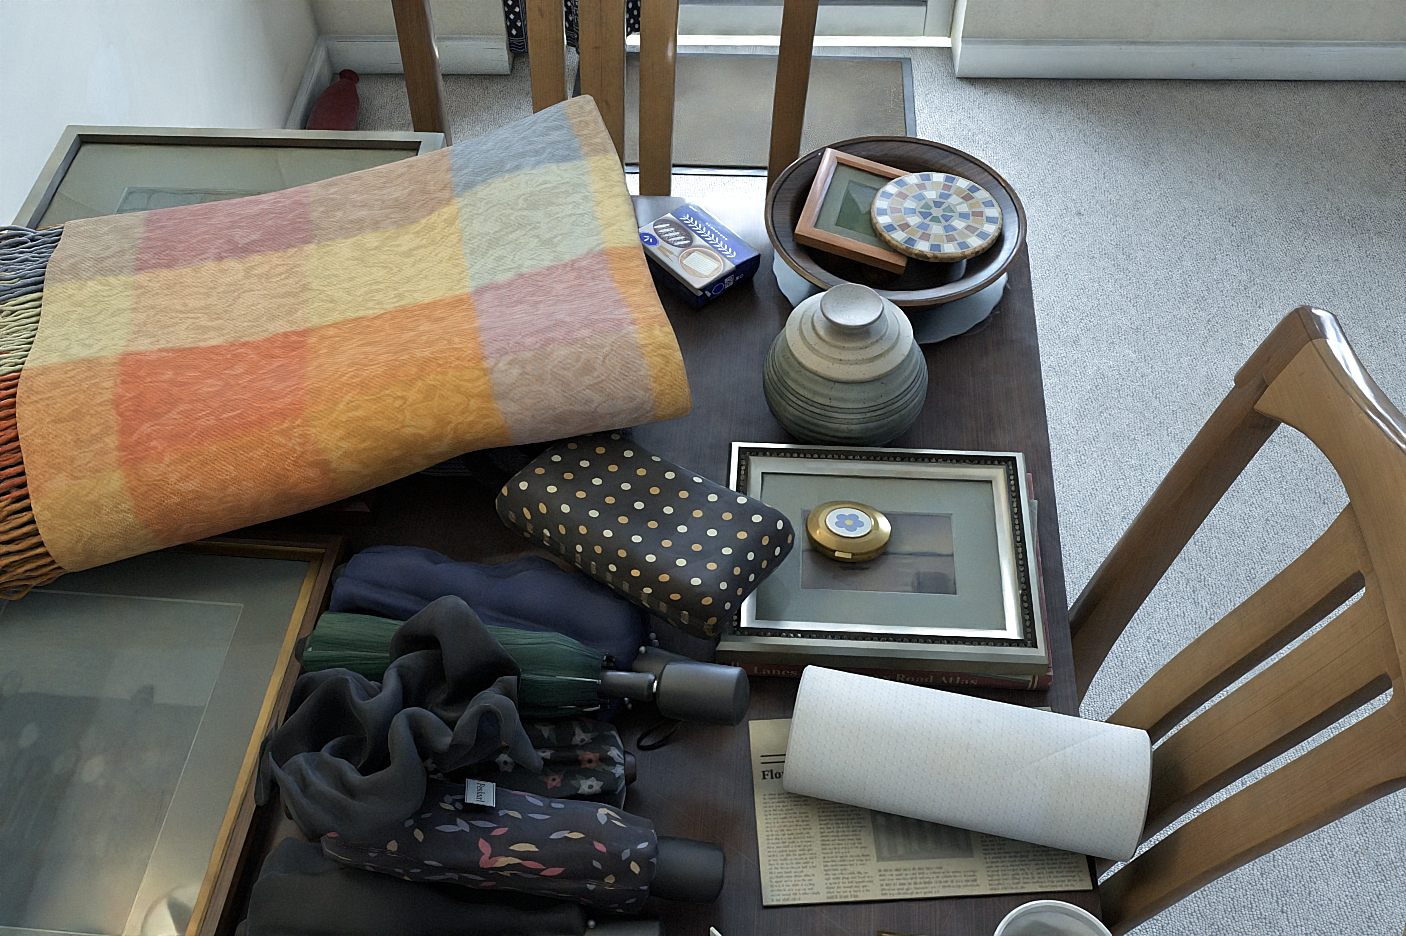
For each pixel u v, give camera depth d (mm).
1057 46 2706
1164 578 1985
